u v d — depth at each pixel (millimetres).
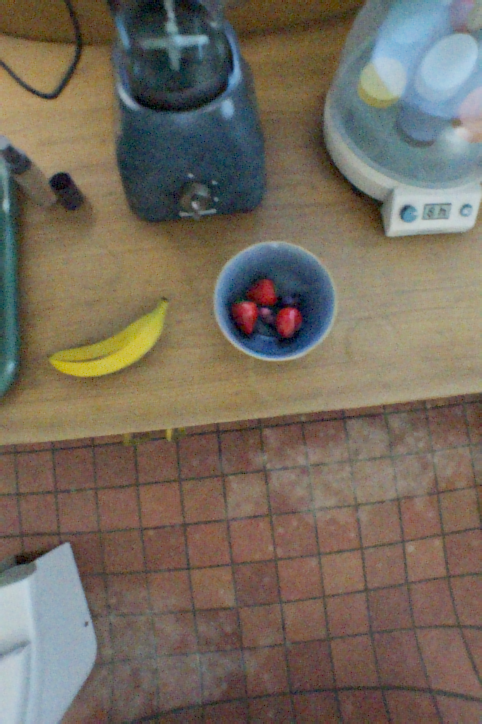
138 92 364
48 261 518
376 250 515
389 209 484
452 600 1267
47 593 1106
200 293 508
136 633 1262
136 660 1248
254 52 569
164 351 496
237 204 491
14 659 857
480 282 507
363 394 485
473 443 1350
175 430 1369
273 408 484
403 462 1344
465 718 1227
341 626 1259
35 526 1320
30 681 879
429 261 512
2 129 552
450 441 1352
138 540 1312
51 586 1133
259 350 464
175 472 1347
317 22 575
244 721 1220
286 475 1341
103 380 491
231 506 1327
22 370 495
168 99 358
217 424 1371
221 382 489
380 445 1354
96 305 507
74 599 1219
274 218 523
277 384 488
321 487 1334
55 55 570
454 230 504
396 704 1226
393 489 1330
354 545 1302
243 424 1370
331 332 498
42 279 514
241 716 1222
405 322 499
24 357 497
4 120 554
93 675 1244
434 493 1325
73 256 518
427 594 1271
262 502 1328
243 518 1321
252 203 496
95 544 1311
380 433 1360
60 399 488
